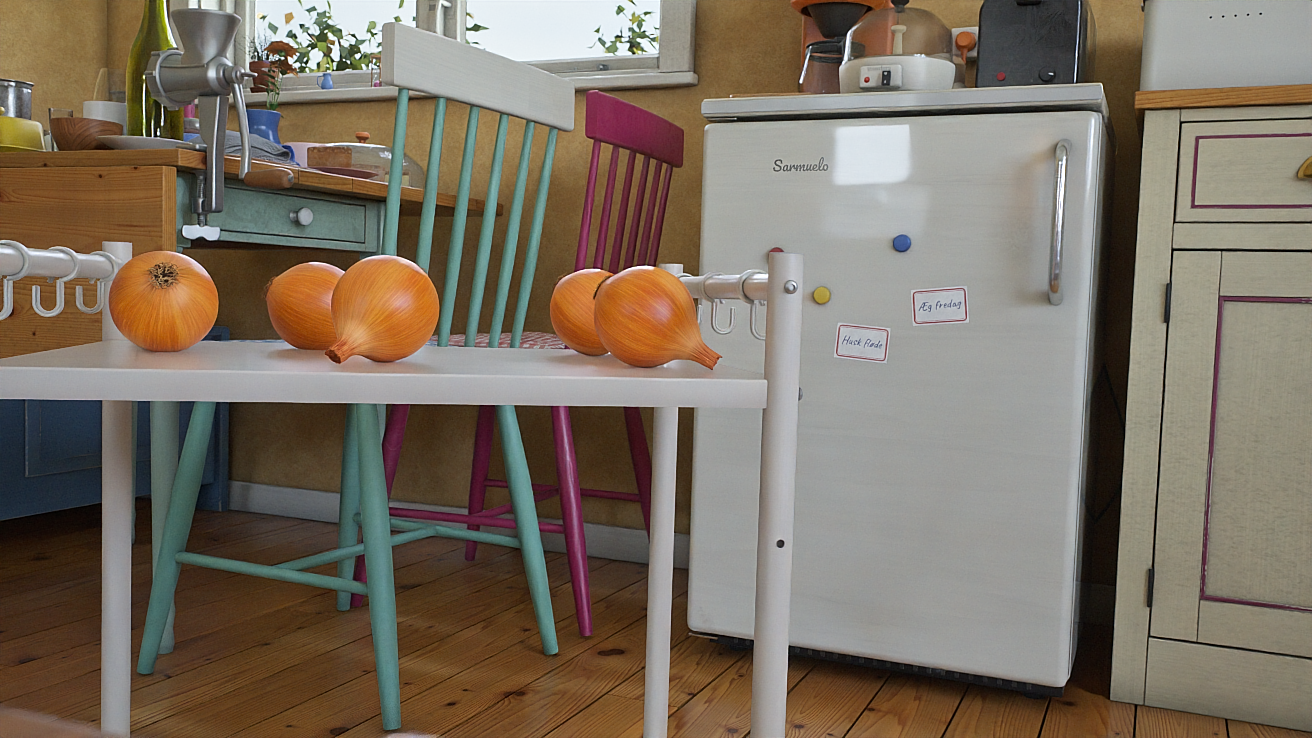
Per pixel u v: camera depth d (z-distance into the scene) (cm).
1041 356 154.5
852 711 159.2
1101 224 170.4
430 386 77.5
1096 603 207.3
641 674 171.6
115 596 109.1
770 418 82.2
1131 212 203.2
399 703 146.9
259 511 282.9
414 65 142.2
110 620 109.2
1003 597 158.0
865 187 162.8
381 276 85.0
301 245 195.8
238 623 191.1
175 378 74.1
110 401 107.8
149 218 161.2
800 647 178.7
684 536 238.5
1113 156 191.8
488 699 159.2
